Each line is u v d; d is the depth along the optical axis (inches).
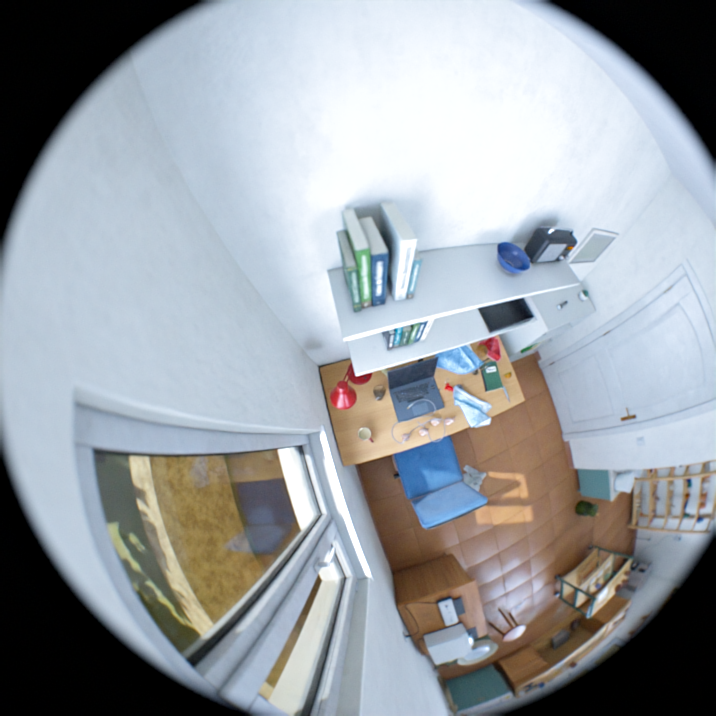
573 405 68.37
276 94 7.27
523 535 59.12
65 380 2.15
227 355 16.15
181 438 10.67
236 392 16.14
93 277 3.70
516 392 55.31
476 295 25.94
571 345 65.79
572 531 54.55
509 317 42.61
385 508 68.61
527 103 8.48
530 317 41.85
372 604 22.20
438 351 40.01
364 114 10.77
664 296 22.19
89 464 2.92
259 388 20.89
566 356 69.98
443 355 58.84
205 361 12.80
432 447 60.68
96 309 4.05
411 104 10.25
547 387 84.02
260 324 25.46
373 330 24.18
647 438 29.42
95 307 3.98
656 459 23.35
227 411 13.97
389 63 6.50
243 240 18.78
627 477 37.16
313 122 10.50
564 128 9.86
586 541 49.27
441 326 41.86
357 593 24.43
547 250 24.73
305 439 39.00
